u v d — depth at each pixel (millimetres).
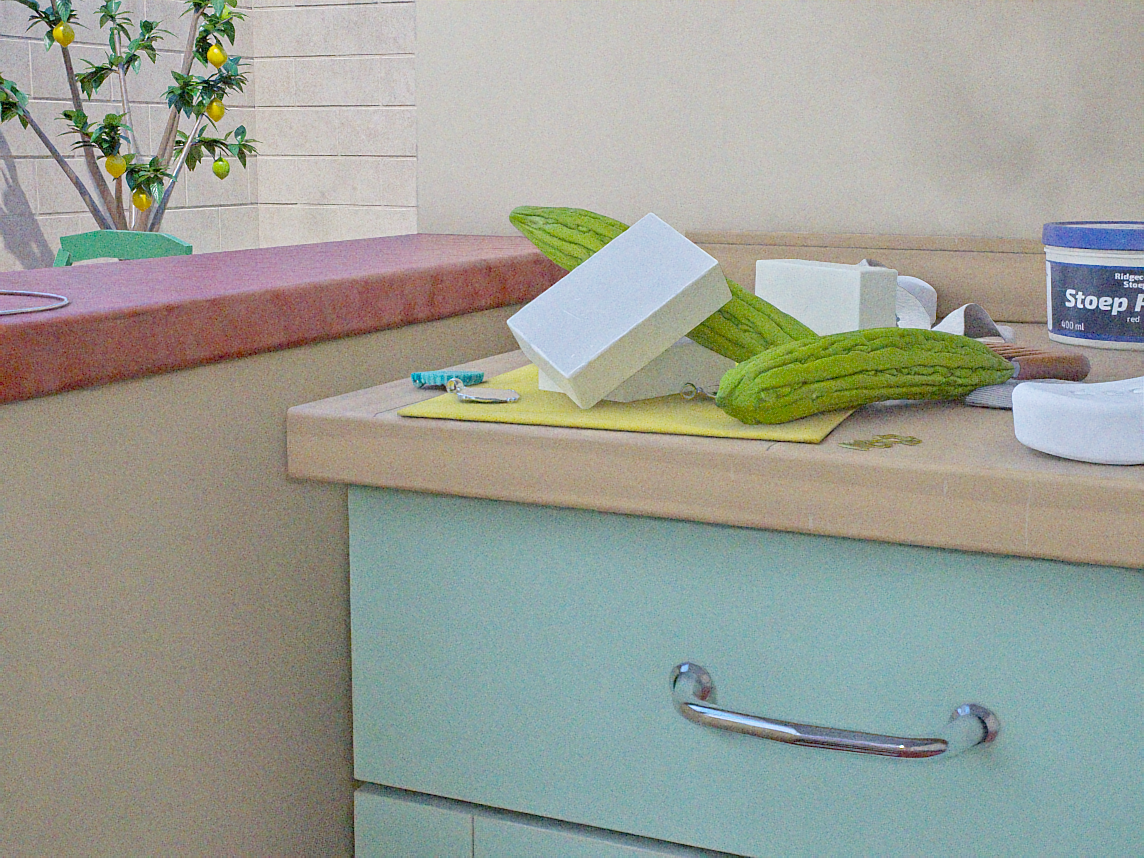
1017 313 1125
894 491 634
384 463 733
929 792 685
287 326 837
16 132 5283
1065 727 656
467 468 715
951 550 664
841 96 1175
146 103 5866
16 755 696
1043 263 1112
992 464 623
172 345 752
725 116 1214
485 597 763
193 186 6146
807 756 706
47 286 819
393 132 6211
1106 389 646
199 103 5279
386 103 6203
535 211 812
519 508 747
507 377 831
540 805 769
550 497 700
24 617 693
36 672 703
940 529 629
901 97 1157
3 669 684
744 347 765
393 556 781
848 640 689
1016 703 663
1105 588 640
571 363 722
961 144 1144
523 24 1272
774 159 1204
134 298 757
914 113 1155
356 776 812
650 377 767
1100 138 1104
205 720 818
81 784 735
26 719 699
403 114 6180
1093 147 1107
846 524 644
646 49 1232
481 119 1301
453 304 999
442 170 1324
